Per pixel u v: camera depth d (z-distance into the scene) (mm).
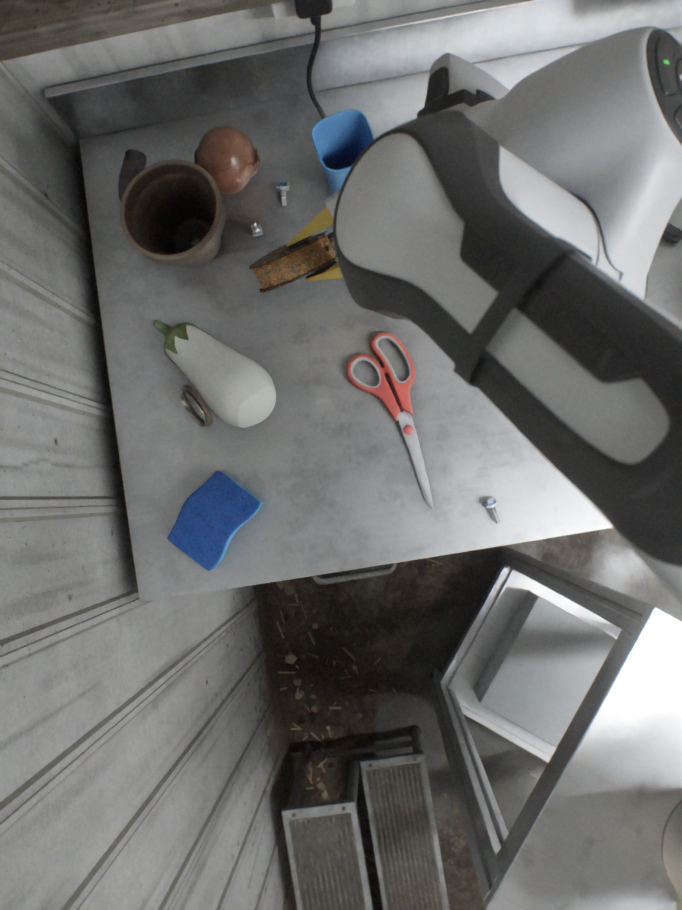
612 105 309
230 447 781
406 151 286
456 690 1477
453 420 768
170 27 675
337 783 1624
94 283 861
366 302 316
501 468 761
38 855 528
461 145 276
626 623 759
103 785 658
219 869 959
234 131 738
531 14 723
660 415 197
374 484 769
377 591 1649
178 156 809
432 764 1614
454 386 771
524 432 236
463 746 1108
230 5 407
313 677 1645
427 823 1423
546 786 734
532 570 1258
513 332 239
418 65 783
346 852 1245
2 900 474
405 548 762
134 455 788
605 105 312
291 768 1613
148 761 778
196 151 755
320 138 721
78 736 627
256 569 770
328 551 767
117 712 714
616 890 699
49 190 765
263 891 1156
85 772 627
